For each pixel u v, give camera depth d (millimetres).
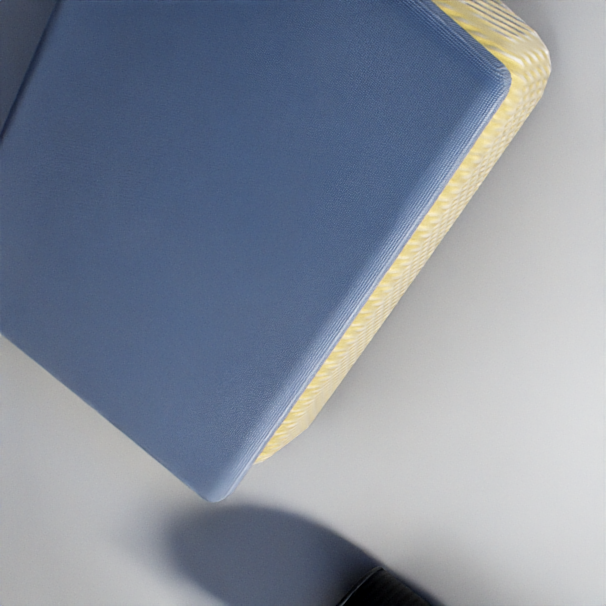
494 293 205
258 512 242
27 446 257
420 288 210
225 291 182
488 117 160
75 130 180
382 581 222
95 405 200
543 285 201
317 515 237
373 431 225
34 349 200
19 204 189
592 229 194
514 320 206
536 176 194
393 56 158
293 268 176
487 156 179
